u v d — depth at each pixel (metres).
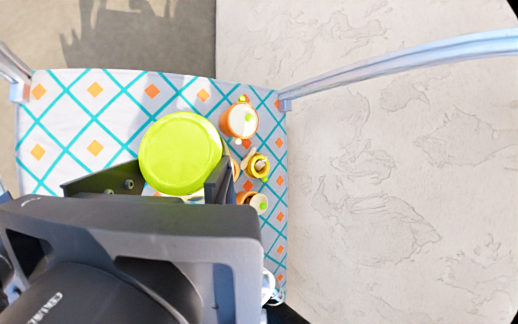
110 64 0.811
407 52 0.228
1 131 0.515
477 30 0.183
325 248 0.549
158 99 0.335
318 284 0.572
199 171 0.120
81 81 0.255
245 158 0.436
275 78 0.687
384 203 0.397
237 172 0.395
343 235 0.495
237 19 0.884
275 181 0.509
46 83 0.219
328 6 0.455
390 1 0.313
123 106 0.301
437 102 0.284
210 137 0.124
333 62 0.478
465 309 0.214
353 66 0.311
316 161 0.564
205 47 1.098
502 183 0.189
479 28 0.178
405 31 0.306
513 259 0.153
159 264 0.051
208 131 0.124
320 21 0.488
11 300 0.155
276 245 0.526
